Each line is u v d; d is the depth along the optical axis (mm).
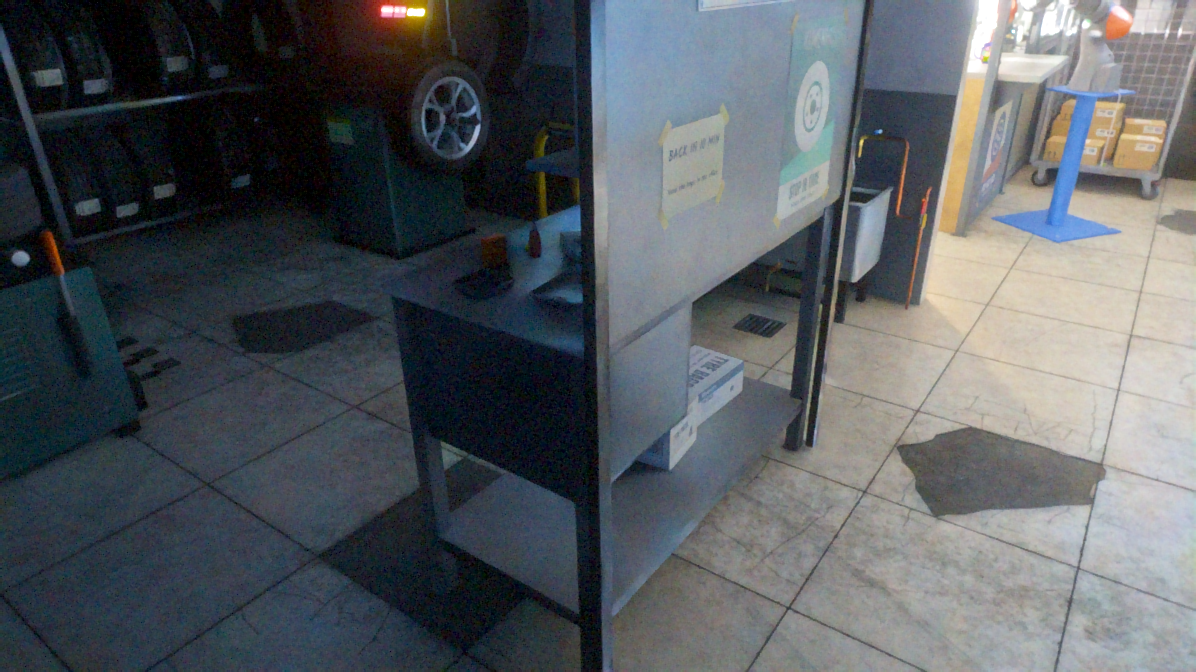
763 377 3134
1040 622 1959
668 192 1447
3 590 2119
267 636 1958
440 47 5009
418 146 4080
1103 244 4508
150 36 4371
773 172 1830
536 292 1616
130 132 4537
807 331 2473
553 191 4884
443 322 1674
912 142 3497
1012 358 3248
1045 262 4258
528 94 4715
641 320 1487
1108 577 2097
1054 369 3156
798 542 2243
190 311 3835
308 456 2678
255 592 2097
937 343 3386
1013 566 2141
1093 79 4369
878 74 3479
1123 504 2374
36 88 3991
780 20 1657
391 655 1898
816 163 2045
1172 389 2996
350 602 2059
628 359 1621
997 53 4205
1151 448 2641
